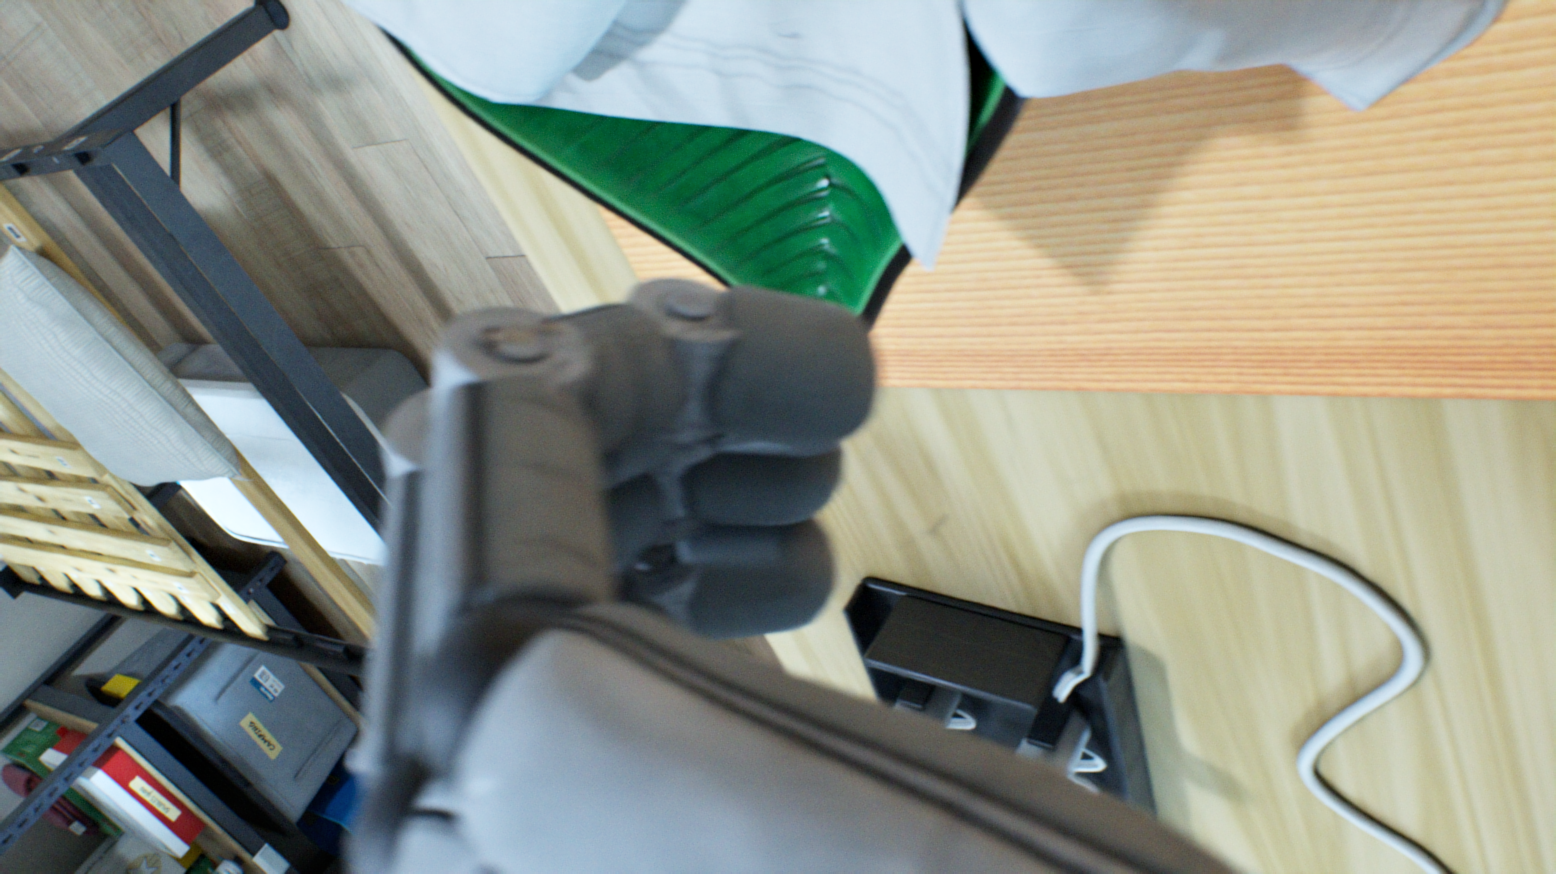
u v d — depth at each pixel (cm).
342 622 336.4
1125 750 48.7
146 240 159.8
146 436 174.6
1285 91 29.6
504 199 47.2
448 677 9.1
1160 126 31.7
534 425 11.2
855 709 8.8
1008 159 34.6
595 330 12.7
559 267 48.4
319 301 222.8
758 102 32.7
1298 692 44.2
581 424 11.8
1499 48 26.8
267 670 326.5
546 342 12.3
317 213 203.3
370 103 176.7
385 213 193.7
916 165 28.9
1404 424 34.4
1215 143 31.3
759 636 227.9
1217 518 40.3
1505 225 29.2
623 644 9.0
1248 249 32.9
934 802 8.1
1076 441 41.0
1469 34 26.7
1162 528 41.2
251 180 206.2
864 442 46.5
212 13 180.5
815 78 31.4
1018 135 33.9
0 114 232.5
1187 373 36.7
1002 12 23.3
